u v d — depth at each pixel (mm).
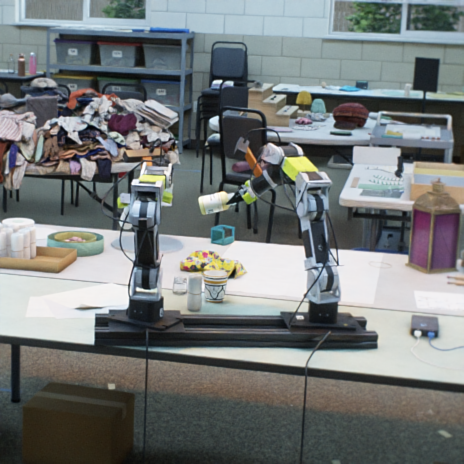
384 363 2889
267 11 11204
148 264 2982
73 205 8490
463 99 10279
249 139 7199
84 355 5085
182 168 10380
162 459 3999
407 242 6813
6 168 5663
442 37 10973
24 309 3255
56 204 8506
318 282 3019
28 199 8663
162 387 4715
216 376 4870
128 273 3699
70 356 5065
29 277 3607
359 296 3512
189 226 7888
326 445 4171
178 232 7684
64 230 4306
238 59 11116
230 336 2970
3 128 5771
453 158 11082
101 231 4311
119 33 11145
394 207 5153
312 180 3048
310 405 4568
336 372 2829
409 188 5492
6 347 5159
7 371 4844
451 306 3436
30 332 3044
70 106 6506
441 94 10663
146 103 6270
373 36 11120
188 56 11478
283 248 4127
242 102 9378
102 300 3368
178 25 11436
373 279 3726
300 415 4457
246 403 4566
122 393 4031
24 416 3888
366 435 4278
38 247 3871
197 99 10896
